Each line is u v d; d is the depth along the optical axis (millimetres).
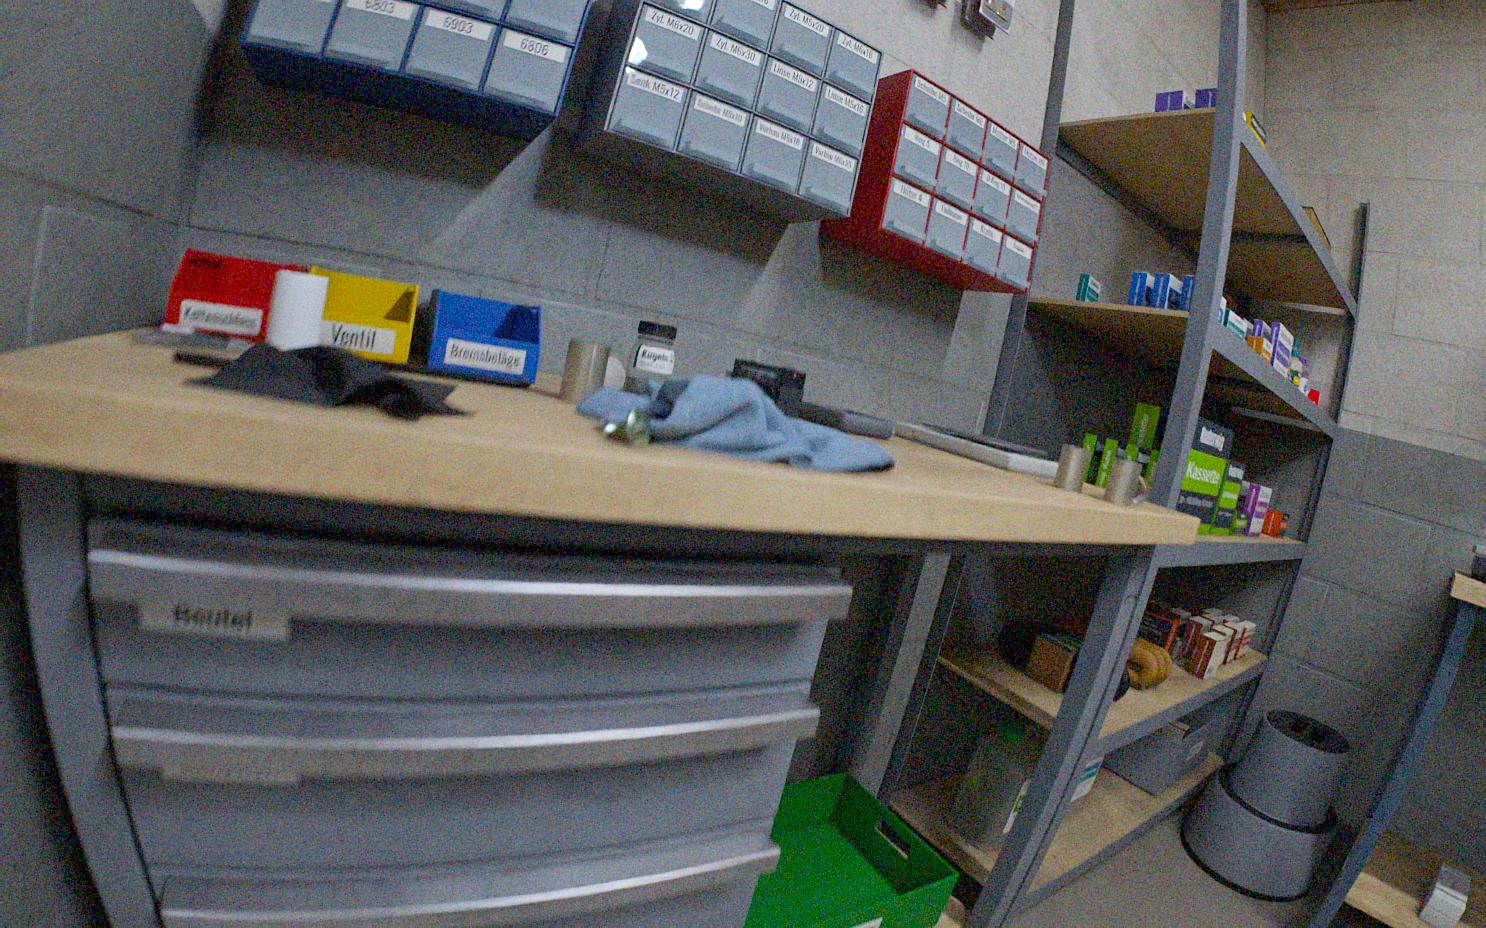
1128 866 1329
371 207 643
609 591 373
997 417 1223
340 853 342
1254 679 1680
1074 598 1599
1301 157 1657
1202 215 1322
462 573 338
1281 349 1253
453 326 709
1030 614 1498
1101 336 1340
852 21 902
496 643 377
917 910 856
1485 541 1171
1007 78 1093
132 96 334
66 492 226
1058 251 1264
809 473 431
